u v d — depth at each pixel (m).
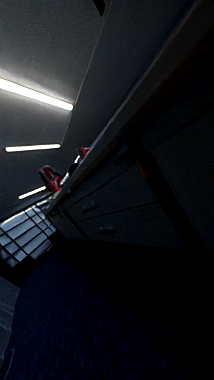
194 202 0.285
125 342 0.375
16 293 1.196
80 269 0.919
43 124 1.670
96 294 0.611
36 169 2.806
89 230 0.934
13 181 2.616
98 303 0.558
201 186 0.255
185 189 0.280
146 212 0.425
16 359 0.567
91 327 0.481
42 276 1.267
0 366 0.555
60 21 0.870
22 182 2.962
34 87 1.161
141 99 0.223
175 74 0.167
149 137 0.275
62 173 4.528
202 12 0.139
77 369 0.390
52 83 1.237
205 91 0.187
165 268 0.505
